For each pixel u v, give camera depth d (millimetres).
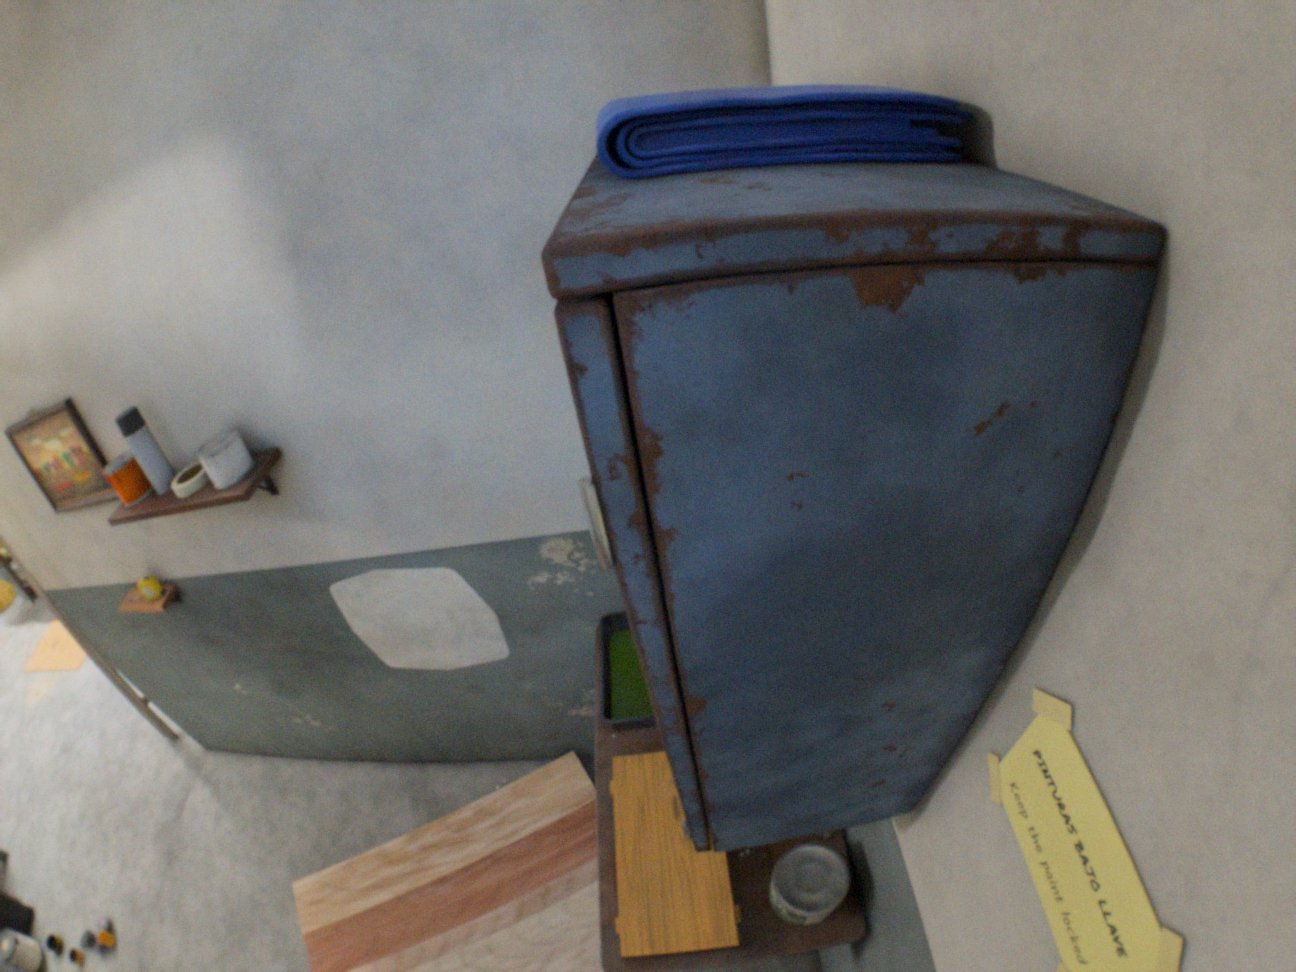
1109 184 201
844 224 172
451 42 629
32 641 2373
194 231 715
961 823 440
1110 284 188
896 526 259
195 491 902
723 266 178
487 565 1246
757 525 250
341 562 1205
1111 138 189
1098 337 203
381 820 1661
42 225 607
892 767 456
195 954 1110
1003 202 187
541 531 1200
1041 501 261
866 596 290
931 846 510
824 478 237
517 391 994
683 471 228
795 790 457
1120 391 222
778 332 194
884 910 666
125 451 906
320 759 1855
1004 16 227
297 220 749
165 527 1092
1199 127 137
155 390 877
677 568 261
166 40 504
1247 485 154
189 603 1262
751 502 241
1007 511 263
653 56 679
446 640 1402
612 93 708
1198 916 148
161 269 738
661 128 280
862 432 224
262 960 1161
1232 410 159
